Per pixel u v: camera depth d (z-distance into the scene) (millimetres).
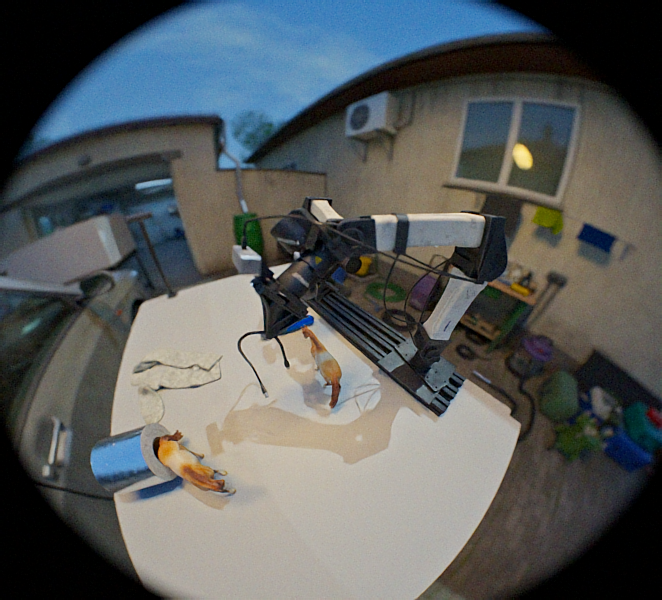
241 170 2269
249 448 311
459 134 1252
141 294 1140
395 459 316
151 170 1586
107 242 1095
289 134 3269
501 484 613
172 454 186
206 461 263
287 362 383
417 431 372
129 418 277
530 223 1183
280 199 2969
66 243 706
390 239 247
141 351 473
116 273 929
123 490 109
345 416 406
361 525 197
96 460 105
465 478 260
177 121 1200
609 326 773
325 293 585
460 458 303
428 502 228
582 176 627
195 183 1964
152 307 701
